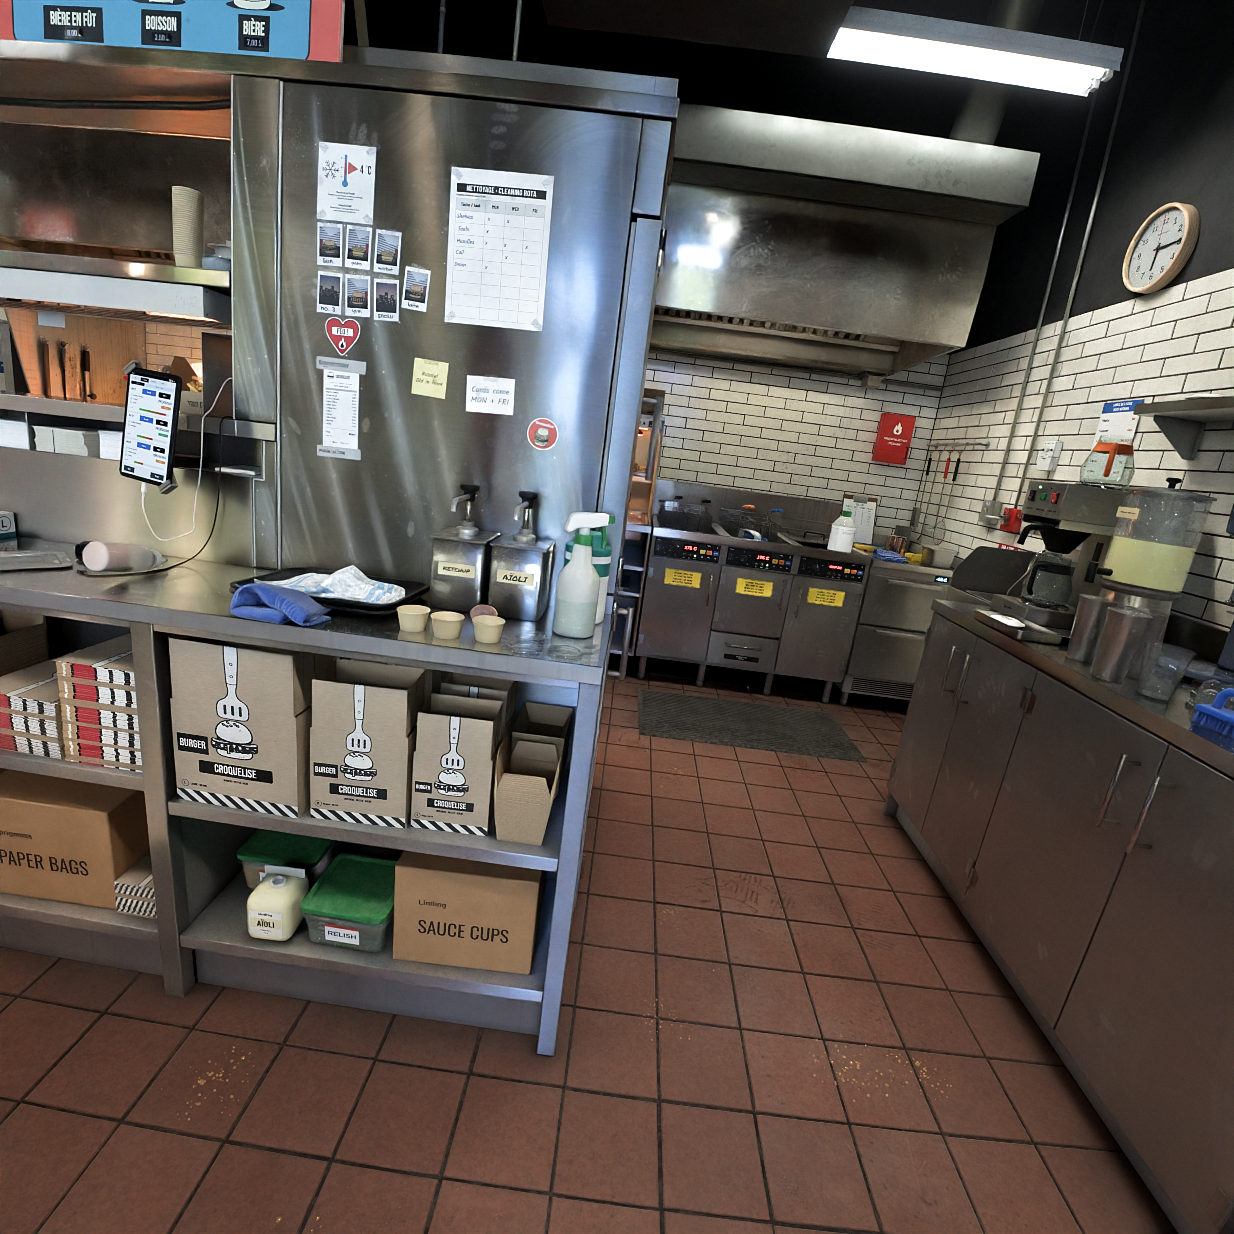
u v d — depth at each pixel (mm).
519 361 1332
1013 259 3247
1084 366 2607
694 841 2175
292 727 1180
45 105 1378
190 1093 1157
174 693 1179
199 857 1356
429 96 1212
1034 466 2875
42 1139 1041
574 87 1192
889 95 3096
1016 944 1591
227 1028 1295
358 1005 1384
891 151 2443
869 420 3968
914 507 3874
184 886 1308
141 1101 1129
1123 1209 1145
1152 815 1244
